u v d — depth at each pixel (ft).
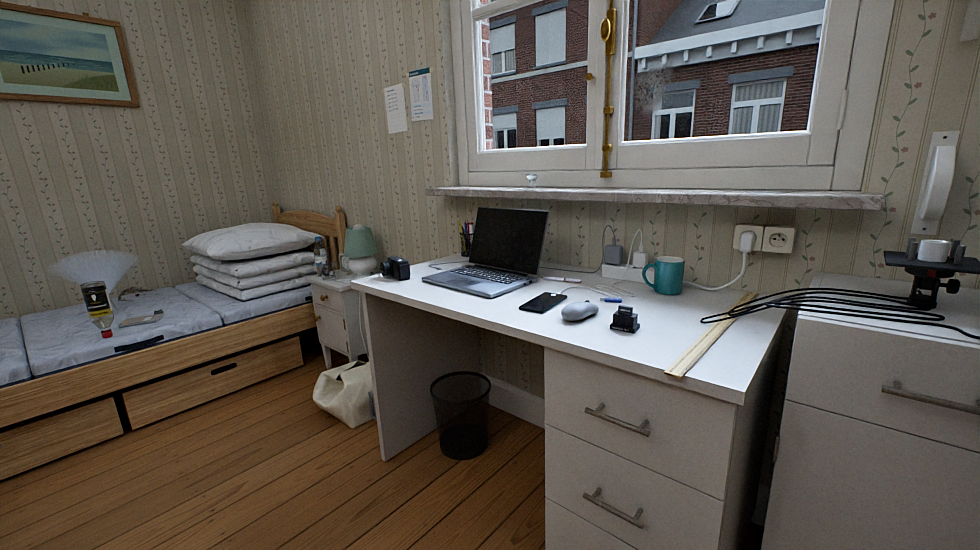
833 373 2.539
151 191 8.324
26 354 5.703
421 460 5.404
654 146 4.359
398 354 5.289
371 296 4.865
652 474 2.830
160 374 6.193
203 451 5.729
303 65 8.065
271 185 10.001
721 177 4.016
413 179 6.693
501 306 3.750
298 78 8.285
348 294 6.945
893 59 3.003
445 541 4.232
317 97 7.989
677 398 2.598
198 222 8.992
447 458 5.423
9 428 5.612
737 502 3.043
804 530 2.836
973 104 2.810
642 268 4.339
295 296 7.701
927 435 2.321
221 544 4.289
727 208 3.894
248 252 7.462
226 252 7.196
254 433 6.082
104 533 4.471
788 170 3.668
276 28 8.416
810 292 2.971
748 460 3.203
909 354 2.296
